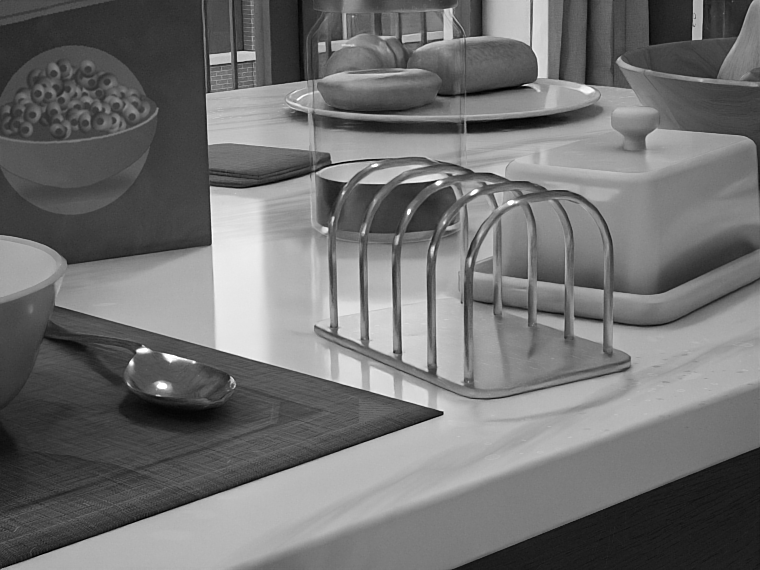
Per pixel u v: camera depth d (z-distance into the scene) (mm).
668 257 812
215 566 530
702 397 685
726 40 1289
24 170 909
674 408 673
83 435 646
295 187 1141
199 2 941
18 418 667
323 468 613
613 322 797
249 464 612
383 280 885
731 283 839
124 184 939
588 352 736
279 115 1464
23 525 559
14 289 670
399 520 575
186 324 808
